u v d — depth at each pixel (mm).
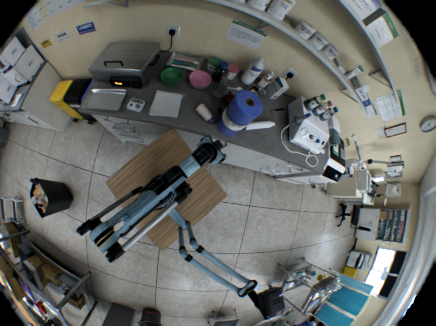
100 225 233
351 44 244
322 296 871
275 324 1446
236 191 1637
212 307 1381
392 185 1441
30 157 882
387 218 1564
